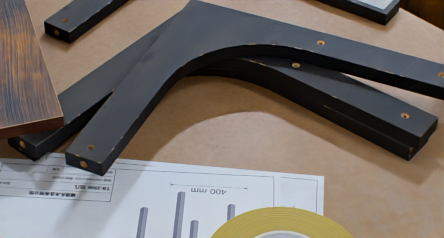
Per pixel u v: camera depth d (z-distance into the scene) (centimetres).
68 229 90.9
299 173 97.9
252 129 103.0
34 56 103.6
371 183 97.0
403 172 98.3
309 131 103.0
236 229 84.7
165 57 103.5
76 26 114.0
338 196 95.4
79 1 118.2
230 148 100.5
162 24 111.5
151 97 98.1
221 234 84.2
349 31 117.7
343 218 93.1
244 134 102.3
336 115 103.2
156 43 105.5
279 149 100.6
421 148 101.3
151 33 110.0
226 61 107.4
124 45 114.3
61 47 113.7
